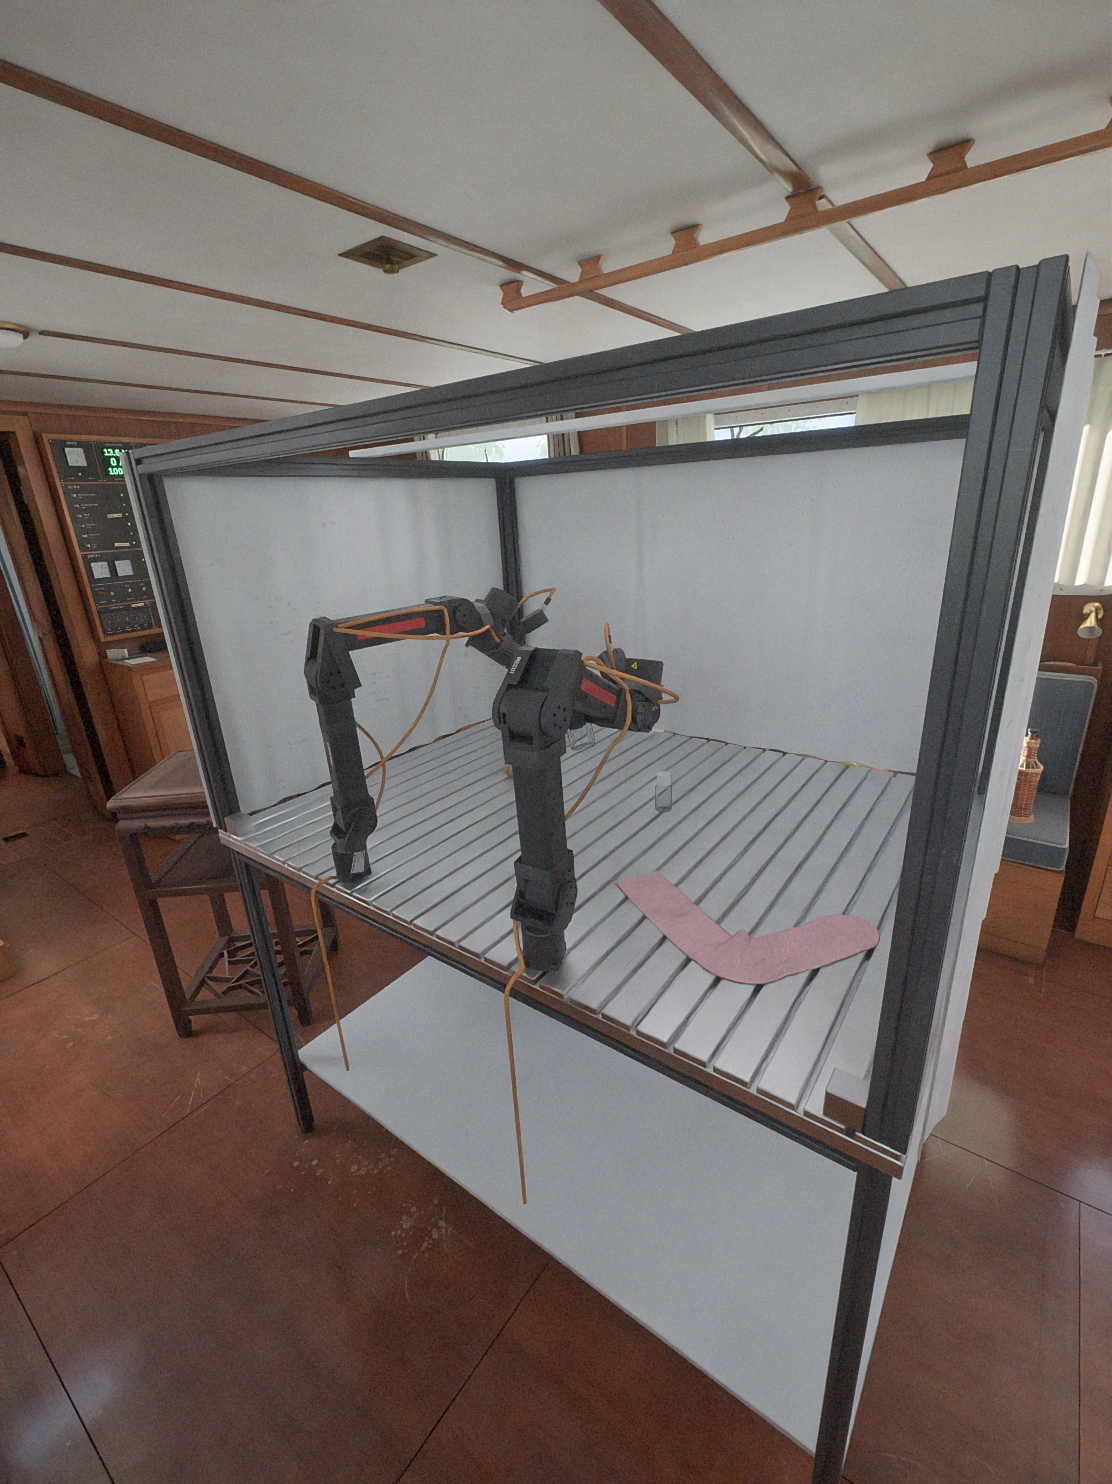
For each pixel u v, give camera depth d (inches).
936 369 32.45
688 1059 30.57
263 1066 75.14
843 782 58.21
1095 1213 55.84
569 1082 60.22
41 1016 84.62
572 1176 51.75
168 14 28.50
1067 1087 67.60
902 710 58.28
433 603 45.38
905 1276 52.03
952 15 30.89
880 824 50.54
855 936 37.77
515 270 60.31
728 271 64.08
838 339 18.86
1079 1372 46.03
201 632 52.01
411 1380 47.24
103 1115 69.86
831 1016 32.19
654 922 39.94
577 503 71.36
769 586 61.91
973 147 42.98
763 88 35.70
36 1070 76.15
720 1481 41.65
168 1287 53.77
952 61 34.22
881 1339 48.24
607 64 33.13
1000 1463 41.83
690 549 65.40
